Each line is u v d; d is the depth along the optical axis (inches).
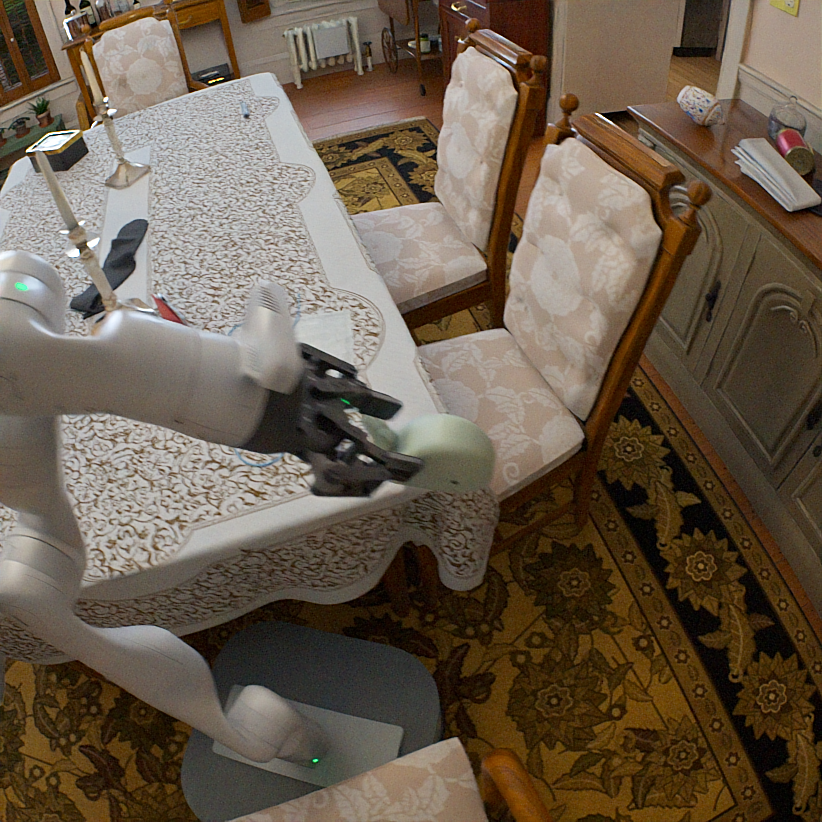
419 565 47.34
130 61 78.75
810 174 49.22
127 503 32.78
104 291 39.31
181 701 23.91
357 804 30.46
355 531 33.97
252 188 53.15
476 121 51.29
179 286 44.85
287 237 47.32
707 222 55.13
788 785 40.50
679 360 69.05
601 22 92.13
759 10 51.34
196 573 31.95
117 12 105.20
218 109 67.60
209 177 55.74
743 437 60.12
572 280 40.23
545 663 52.54
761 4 50.53
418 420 20.95
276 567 34.30
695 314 62.83
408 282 58.43
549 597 56.67
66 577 19.49
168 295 44.30
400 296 57.96
